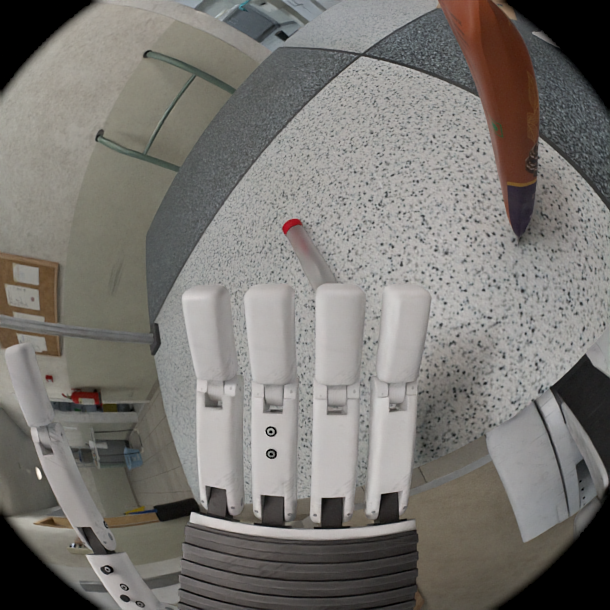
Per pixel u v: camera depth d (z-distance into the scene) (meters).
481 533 0.505
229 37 0.530
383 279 0.215
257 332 0.071
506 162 0.073
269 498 0.070
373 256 0.223
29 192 0.556
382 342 0.074
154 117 0.709
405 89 0.205
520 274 0.136
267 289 0.070
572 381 0.247
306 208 0.285
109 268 1.182
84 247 0.986
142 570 0.438
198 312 0.070
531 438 0.329
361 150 0.242
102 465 3.332
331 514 0.064
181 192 0.596
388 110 0.221
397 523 0.053
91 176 0.745
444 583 0.462
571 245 0.102
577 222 0.096
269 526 0.061
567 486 0.180
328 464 0.070
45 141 0.454
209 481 0.069
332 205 0.260
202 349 0.074
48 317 1.111
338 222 0.253
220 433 0.074
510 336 0.138
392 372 0.072
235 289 0.355
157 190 0.999
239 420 0.081
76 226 0.872
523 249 0.134
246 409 0.312
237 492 0.070
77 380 1.811
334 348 0.071
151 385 2.553
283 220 0.308
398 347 0.070
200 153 0.565
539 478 0.271
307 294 0.269
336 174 0.261
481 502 0.578
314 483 0.069
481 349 0.153
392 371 0.072
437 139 0.184
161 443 2.589
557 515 0.161
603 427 0.097
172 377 0.482
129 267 1.258
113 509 3.584
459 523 0.601
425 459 0.164
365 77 0.244
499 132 0.059
